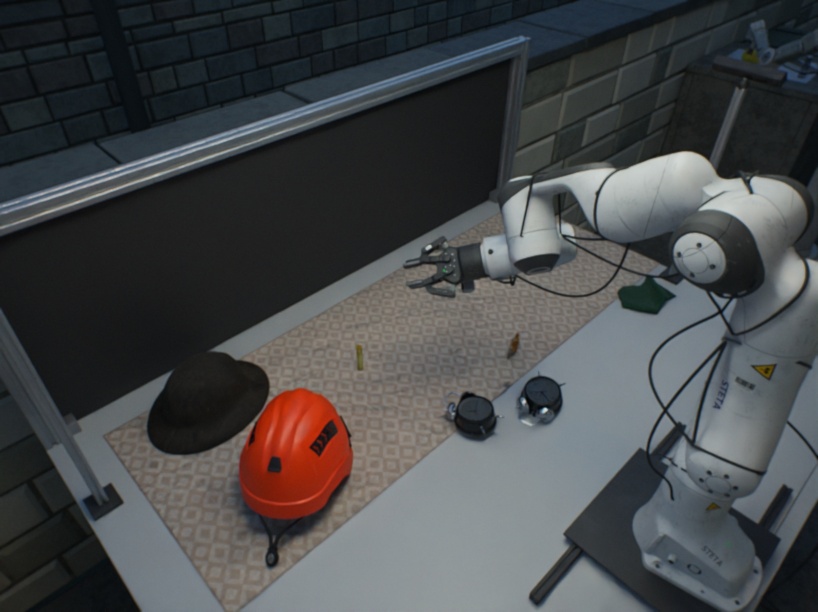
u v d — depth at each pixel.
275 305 1.671
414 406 1.422
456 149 1.916
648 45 2.728
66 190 1.103
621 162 3.123
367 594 1.081
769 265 0.732
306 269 1.690
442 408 1.418
